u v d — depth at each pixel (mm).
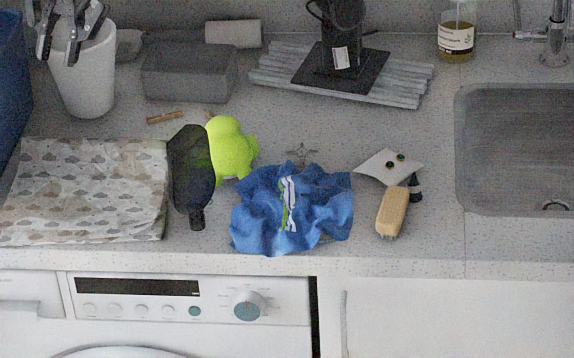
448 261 1702
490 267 1701
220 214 1809
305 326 1873
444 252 1713
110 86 2007
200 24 2230
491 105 2062
